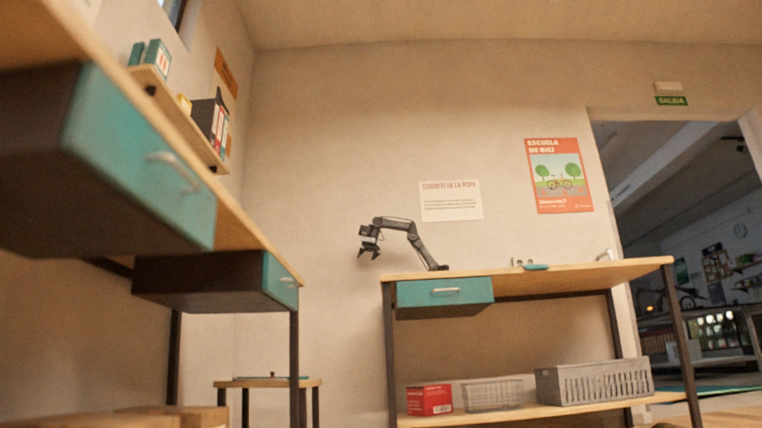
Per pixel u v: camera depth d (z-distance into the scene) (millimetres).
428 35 3248
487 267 2669
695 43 3272
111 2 1367
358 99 3110
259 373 2485
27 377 960
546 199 2807
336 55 3259
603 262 1945
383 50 3263
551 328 2530
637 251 9426
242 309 1529
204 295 1253
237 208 1003
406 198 2837
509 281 2118
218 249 1247
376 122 3039
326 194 2861
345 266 2694
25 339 966
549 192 2823
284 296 1424
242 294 1253
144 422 812
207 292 1217
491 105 3069
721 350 5161
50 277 1074
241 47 2917
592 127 4615
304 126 3044
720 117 3187
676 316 1868
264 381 1704
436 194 2837
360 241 2746
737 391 3182
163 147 638
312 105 3104
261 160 2961
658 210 7376
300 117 3071
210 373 2154
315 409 1972
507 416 1789
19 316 954
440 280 1936
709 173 5866
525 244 2712
